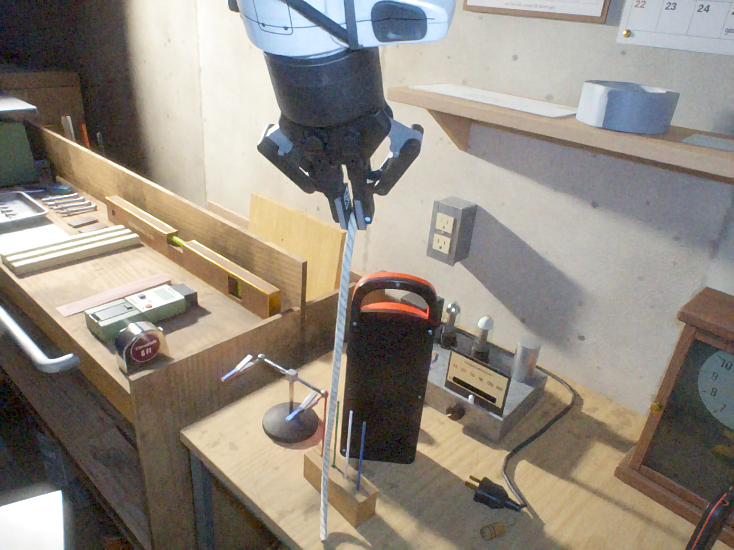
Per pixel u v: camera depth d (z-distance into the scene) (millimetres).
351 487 645
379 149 1088
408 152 401
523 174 897
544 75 829
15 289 1062
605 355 890
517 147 891
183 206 1159
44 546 778
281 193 1336
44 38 2015
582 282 881
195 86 1453
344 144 398
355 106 361
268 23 312
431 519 662
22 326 1475
